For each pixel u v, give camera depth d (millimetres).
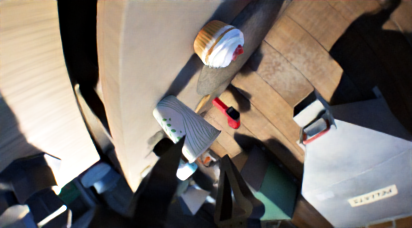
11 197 143
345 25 310
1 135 111
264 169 726
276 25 465
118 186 1716
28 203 160
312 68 464
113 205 1529
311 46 427
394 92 269
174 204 1918
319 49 413
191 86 301
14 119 130
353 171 268
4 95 98
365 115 263
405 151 149
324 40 385
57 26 126
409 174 144
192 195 1079
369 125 227
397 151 166
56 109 216
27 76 124
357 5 246
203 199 1060
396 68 237
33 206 167
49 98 186
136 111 190
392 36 207
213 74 348
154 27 105
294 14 404
